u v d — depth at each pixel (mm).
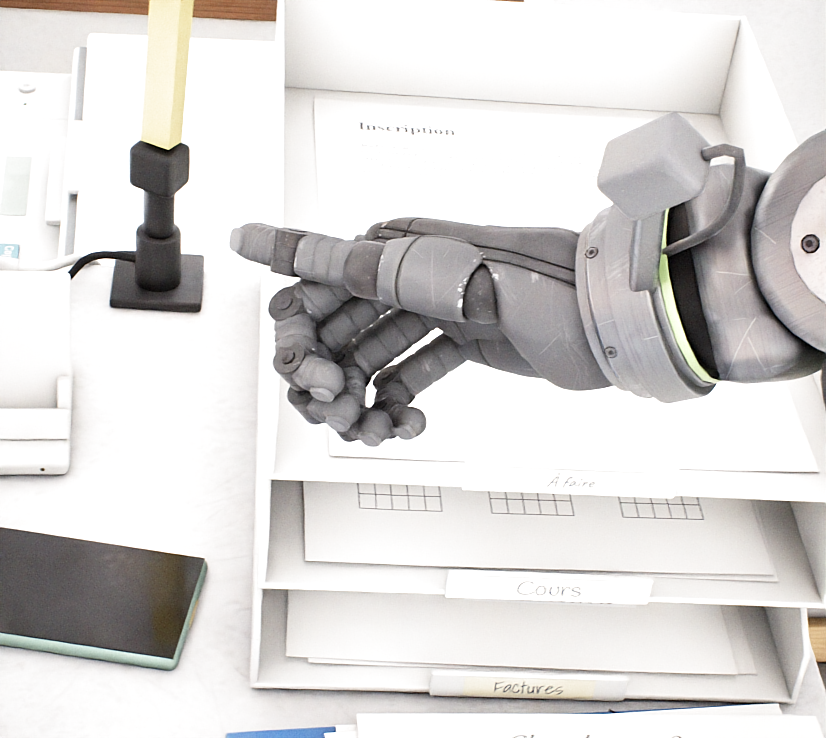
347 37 998
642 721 836
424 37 1000
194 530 921
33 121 1530
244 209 1386
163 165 1011
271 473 760
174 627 856
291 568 808
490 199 946
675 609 899
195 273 1083
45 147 1500
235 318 1064
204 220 1369
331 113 996
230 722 826
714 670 868
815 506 840
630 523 851
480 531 836
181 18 975
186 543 913
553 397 821
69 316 947
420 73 1014
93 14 1683
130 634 850
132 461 957
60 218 1389
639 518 855
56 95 1566
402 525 833
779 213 517
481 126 1003
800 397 840
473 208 937
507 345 607
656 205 489
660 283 538
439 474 772
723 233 531
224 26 1704
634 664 867
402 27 996
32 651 847
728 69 1023
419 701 847
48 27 1686
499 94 1024
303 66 1007
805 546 851
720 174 533
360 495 846
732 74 1017
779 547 852
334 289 606
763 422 822
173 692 836
